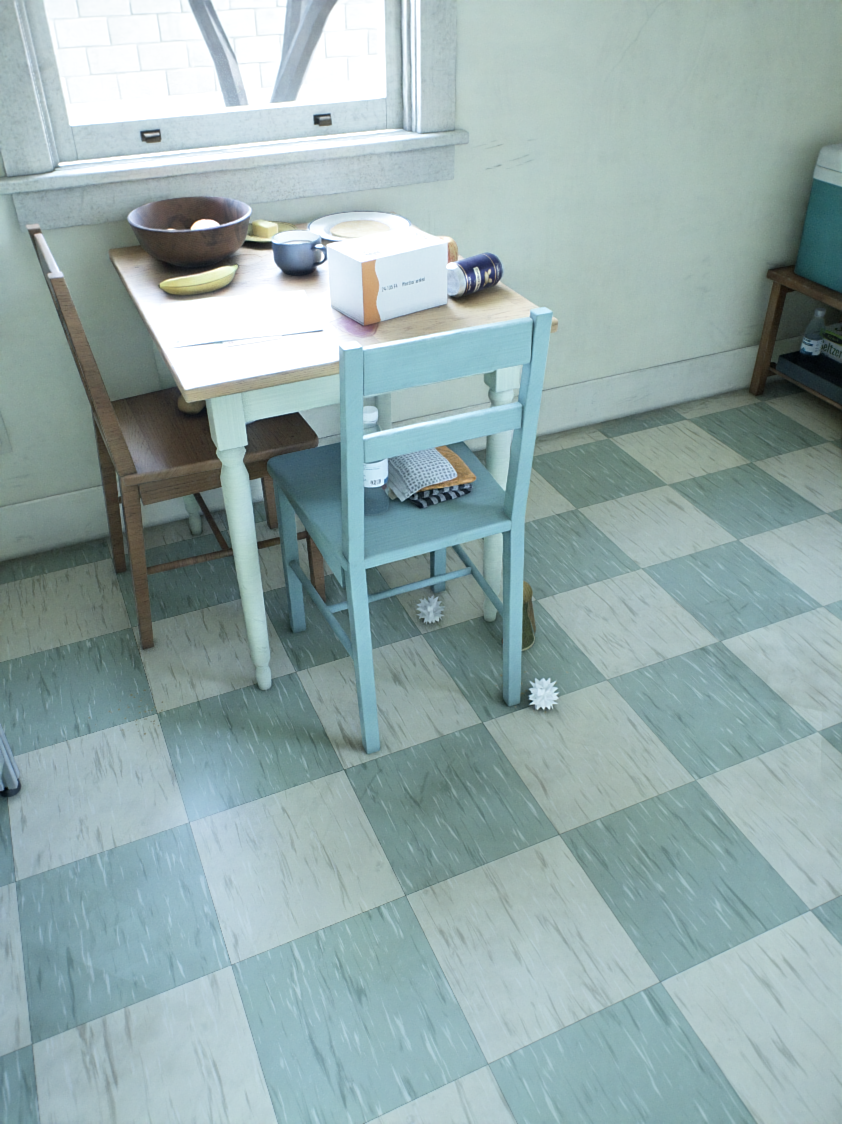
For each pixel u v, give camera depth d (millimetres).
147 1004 1419
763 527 2464
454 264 1754
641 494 2604
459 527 1678
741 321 3000
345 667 2033
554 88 2313
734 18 2412
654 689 1968
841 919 1525
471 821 1693
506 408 1530
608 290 2716
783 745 1836
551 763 1804
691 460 2757
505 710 1922
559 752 1827
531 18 2196
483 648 2080
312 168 2157
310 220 2239
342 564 1608
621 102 2409
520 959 1473
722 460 2755
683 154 2571
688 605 2198
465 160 2318
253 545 1756
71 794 1752
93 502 2385
